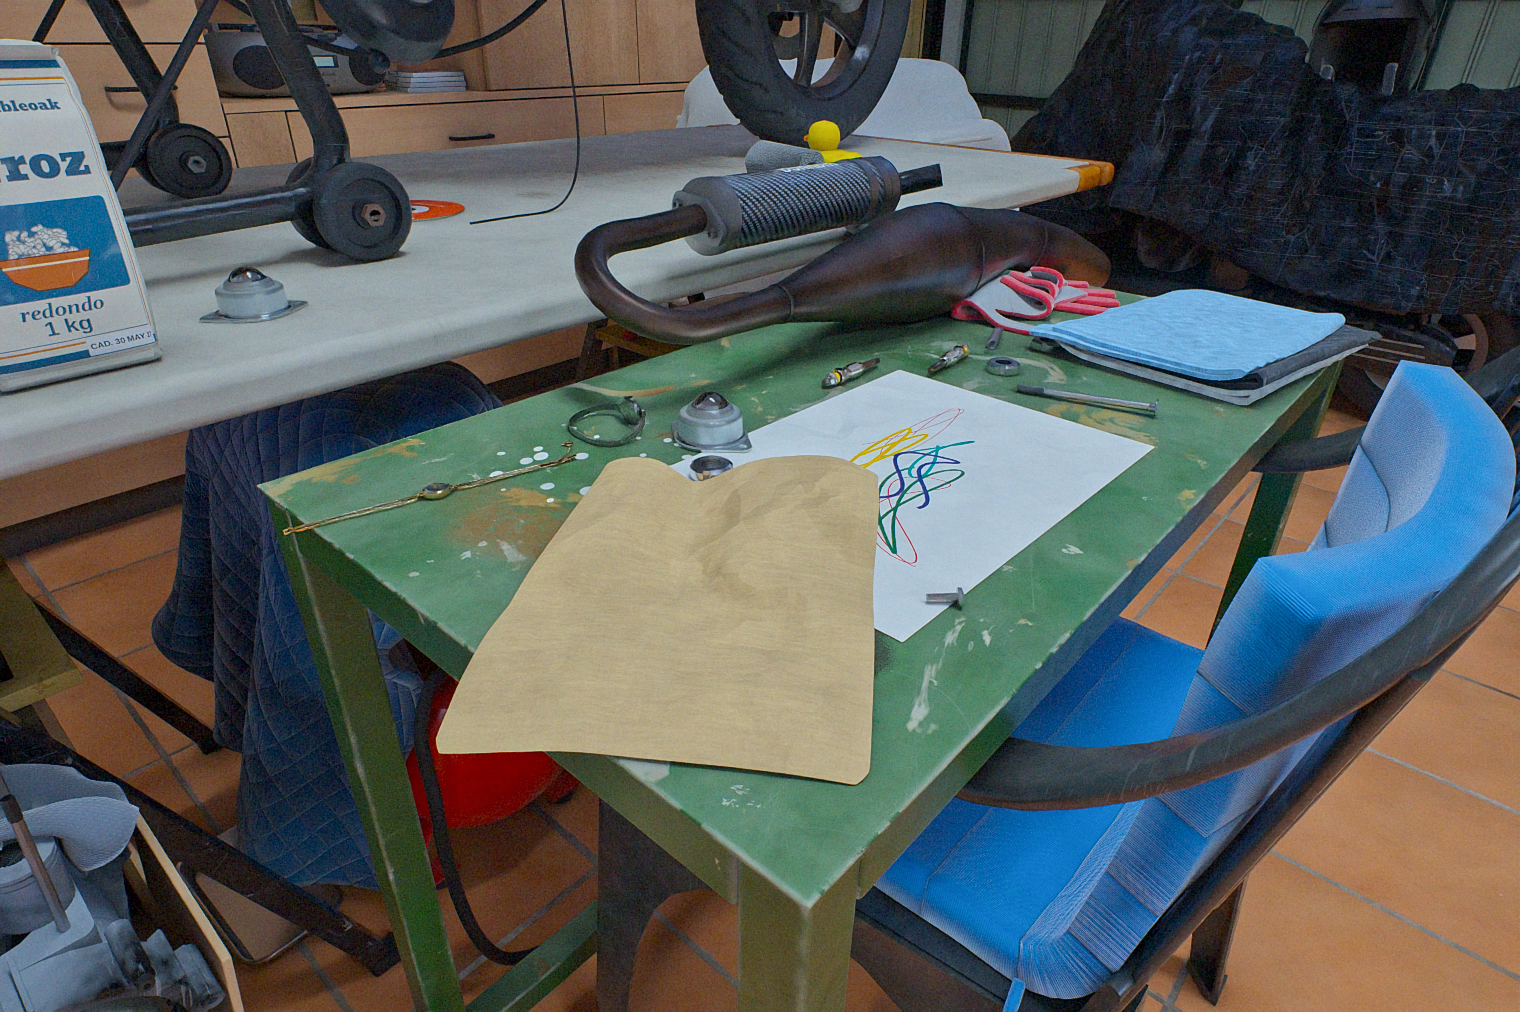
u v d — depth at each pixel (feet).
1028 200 4.033
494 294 2.218
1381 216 6.940
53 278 1.562
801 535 1.475
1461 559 1.317
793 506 1.550
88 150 1.547
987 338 2.607
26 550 5.698
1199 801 1.388
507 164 4.174
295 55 2.229
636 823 1.135
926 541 1.570
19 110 1.465
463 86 6.862
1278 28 7.076
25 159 1.483
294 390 1.832
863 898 1.989
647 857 2.377
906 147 5.060
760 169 3.637
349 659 1.875
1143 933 1.550
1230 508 6.545
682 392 2.183
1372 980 3.292
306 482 1.727
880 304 2.422
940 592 1.429
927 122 6.767
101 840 1.798
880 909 1.965
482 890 3.559
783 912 0.968
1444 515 1.419
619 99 7.777
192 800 3.938
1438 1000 3.228
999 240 2.786
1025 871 1.963
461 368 3.252
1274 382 2.211
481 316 2.111
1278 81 6.927
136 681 3.830
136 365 1.728
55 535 5.791
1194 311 2.629
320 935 2.968
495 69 6.834
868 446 1.919
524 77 7.036
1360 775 4.202
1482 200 6.463
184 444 6.061
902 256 2.427
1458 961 3.366
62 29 4.888
